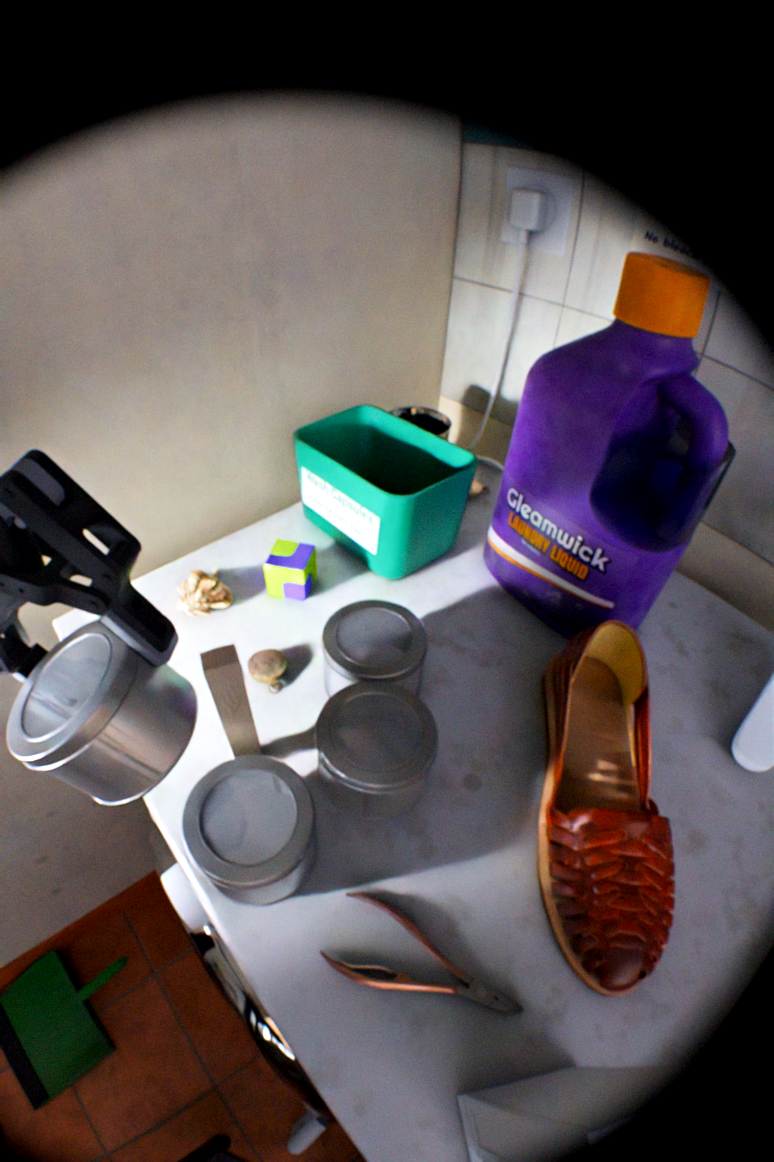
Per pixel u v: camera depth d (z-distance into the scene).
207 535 0.609
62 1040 0.932
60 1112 0.846
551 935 0.288
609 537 0.347
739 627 0.428
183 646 0.462
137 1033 0.944
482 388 0.620
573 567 0.386
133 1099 0.865
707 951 0.268
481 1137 0.214
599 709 0.370
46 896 0.896
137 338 0.423
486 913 0.301
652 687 0.395
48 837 0.791
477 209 0.489
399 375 0.626
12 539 0.199
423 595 0.482
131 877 1.045
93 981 0.963
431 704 0.402
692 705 0.381
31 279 0.346
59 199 0.318
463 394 0.650
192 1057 0.913
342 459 0.566
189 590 0.465
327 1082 0.250
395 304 0.552
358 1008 0.274
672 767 0.349
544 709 0.386
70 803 0.772
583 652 0.344
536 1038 0.254
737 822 0.317
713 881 0.295
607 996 0.262
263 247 0.430
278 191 0.402
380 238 0.487
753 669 0.397
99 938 1.068
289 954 0.295
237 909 0.314
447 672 0.421
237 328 0.469
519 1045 0.253
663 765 0.351
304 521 0.571
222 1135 0.809
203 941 0.470
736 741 0.337
